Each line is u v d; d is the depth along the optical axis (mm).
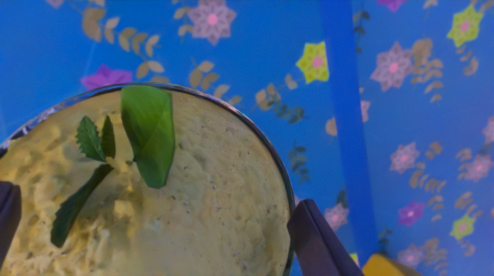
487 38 485
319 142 470
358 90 457
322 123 460
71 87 357
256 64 404
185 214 79
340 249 84
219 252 77
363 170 510
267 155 107
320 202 509
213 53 385
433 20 451
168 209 80
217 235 80
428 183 557
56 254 80
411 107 493
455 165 559
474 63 495
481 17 470
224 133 99
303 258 91
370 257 577
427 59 471
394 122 494
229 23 378
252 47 395
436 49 469
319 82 437
